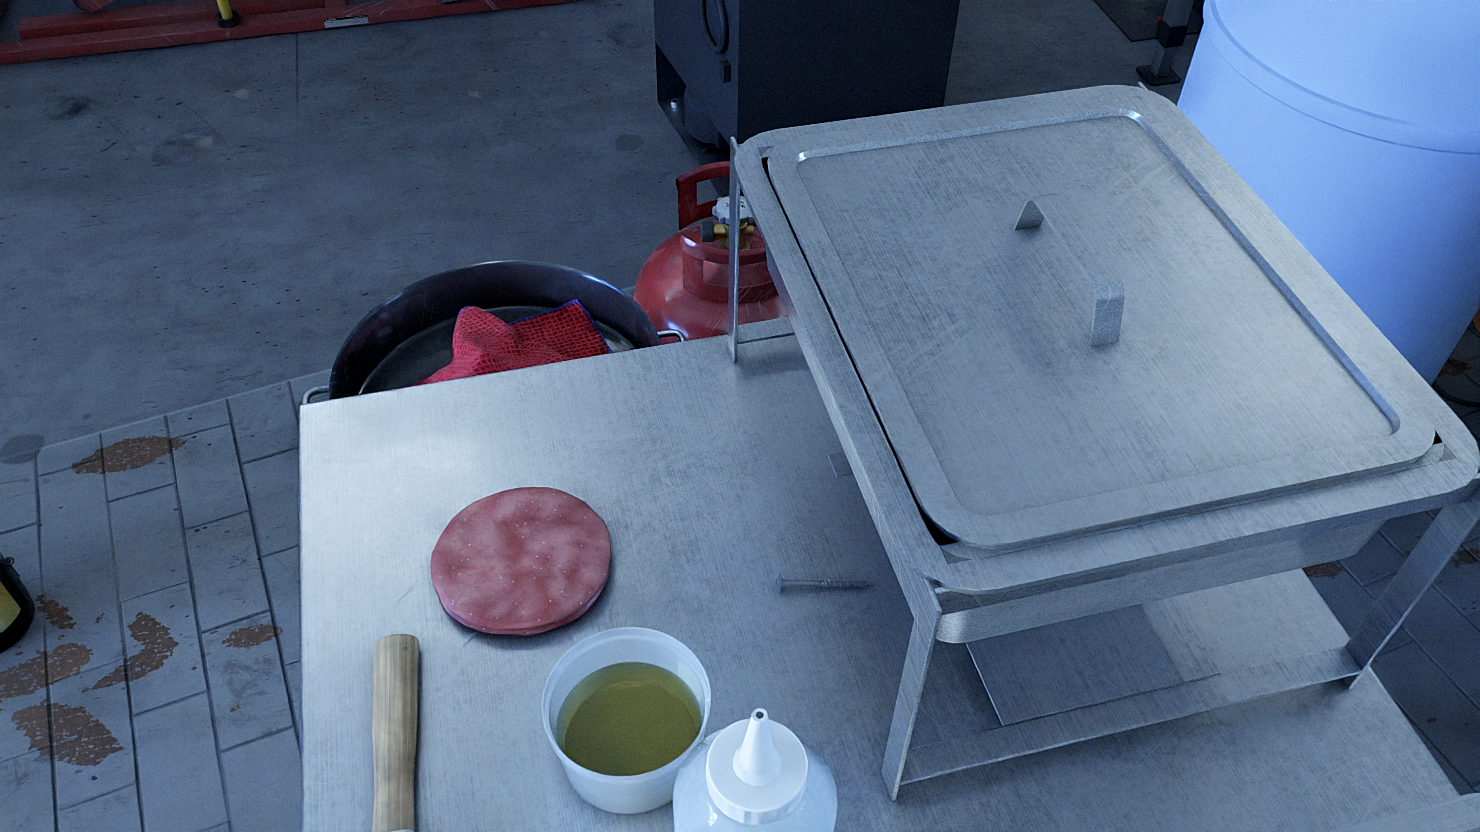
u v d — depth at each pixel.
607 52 2.791
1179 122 0.775
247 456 1.929
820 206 0.706
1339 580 1.799
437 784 0.656
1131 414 0.595
